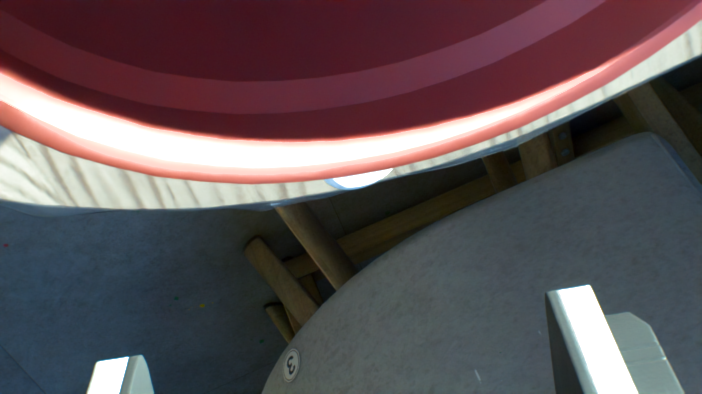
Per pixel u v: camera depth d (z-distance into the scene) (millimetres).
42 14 210
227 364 1942
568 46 237
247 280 1816
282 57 235
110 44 218
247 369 1968
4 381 1796
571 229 1124
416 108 235
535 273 1102
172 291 1779
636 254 1089
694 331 1029
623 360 189
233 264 1782
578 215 1132
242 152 221
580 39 237
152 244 1698
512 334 1070
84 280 1704
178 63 225
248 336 1910
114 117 211
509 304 1089
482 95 236
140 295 1763
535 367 1044
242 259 1780
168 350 1870
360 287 1178
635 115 1324
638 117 1317
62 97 205
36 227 1605
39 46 206
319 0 247
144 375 207
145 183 510
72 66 210
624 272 1080
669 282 1063
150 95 219
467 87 237
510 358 1056
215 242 1737
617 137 1802
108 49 217
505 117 232
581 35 237
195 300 1810
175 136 216
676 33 231
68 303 1725
